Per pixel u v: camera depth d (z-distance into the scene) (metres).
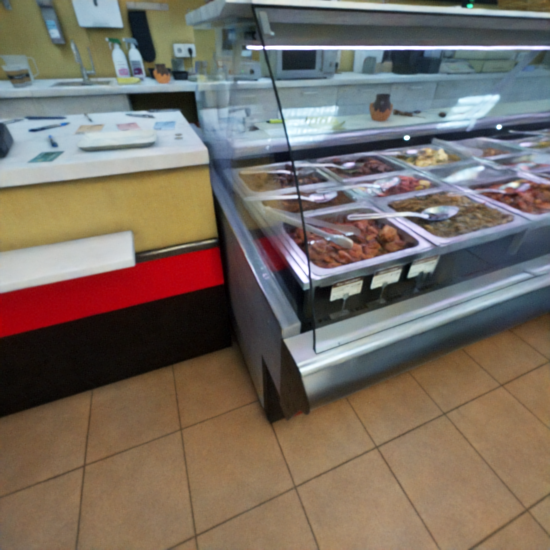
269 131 1.300
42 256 0.762
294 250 0.698
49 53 2.176
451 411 1.133
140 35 2.279
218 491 0.924
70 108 1.905
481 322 0.654
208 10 0.570
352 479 0.953
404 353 0.589
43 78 2.238
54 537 0.834
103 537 0.835
